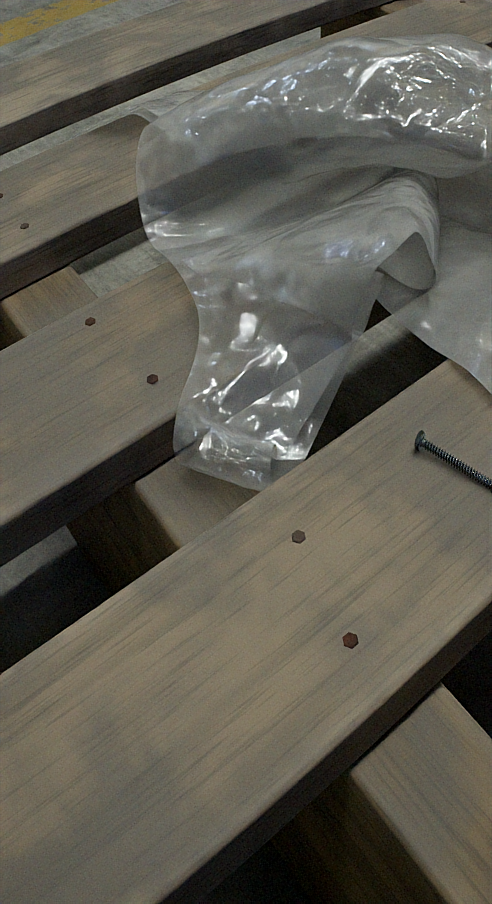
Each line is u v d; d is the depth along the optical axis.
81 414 0.389
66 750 0.278
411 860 0.273
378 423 0.375
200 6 0.748
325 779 0.282
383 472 0.355
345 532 0.335
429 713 0.304
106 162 0.552
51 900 0.245
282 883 0.381
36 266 0.497
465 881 0.263
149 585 0.323
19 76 0.664
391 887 0.293
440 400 0.383
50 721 0.286
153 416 0.385
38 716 0.287
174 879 0.249
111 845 0.256
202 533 0.339
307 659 0.298
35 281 0.502
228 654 0.301
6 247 0.489
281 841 0.379
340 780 0.300
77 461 0.369
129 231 0.529
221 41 0.696
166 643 0.305
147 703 0.289
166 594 0.319
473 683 0.444
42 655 0.304
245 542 0.334
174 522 0.372
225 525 0.340
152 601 0.318
